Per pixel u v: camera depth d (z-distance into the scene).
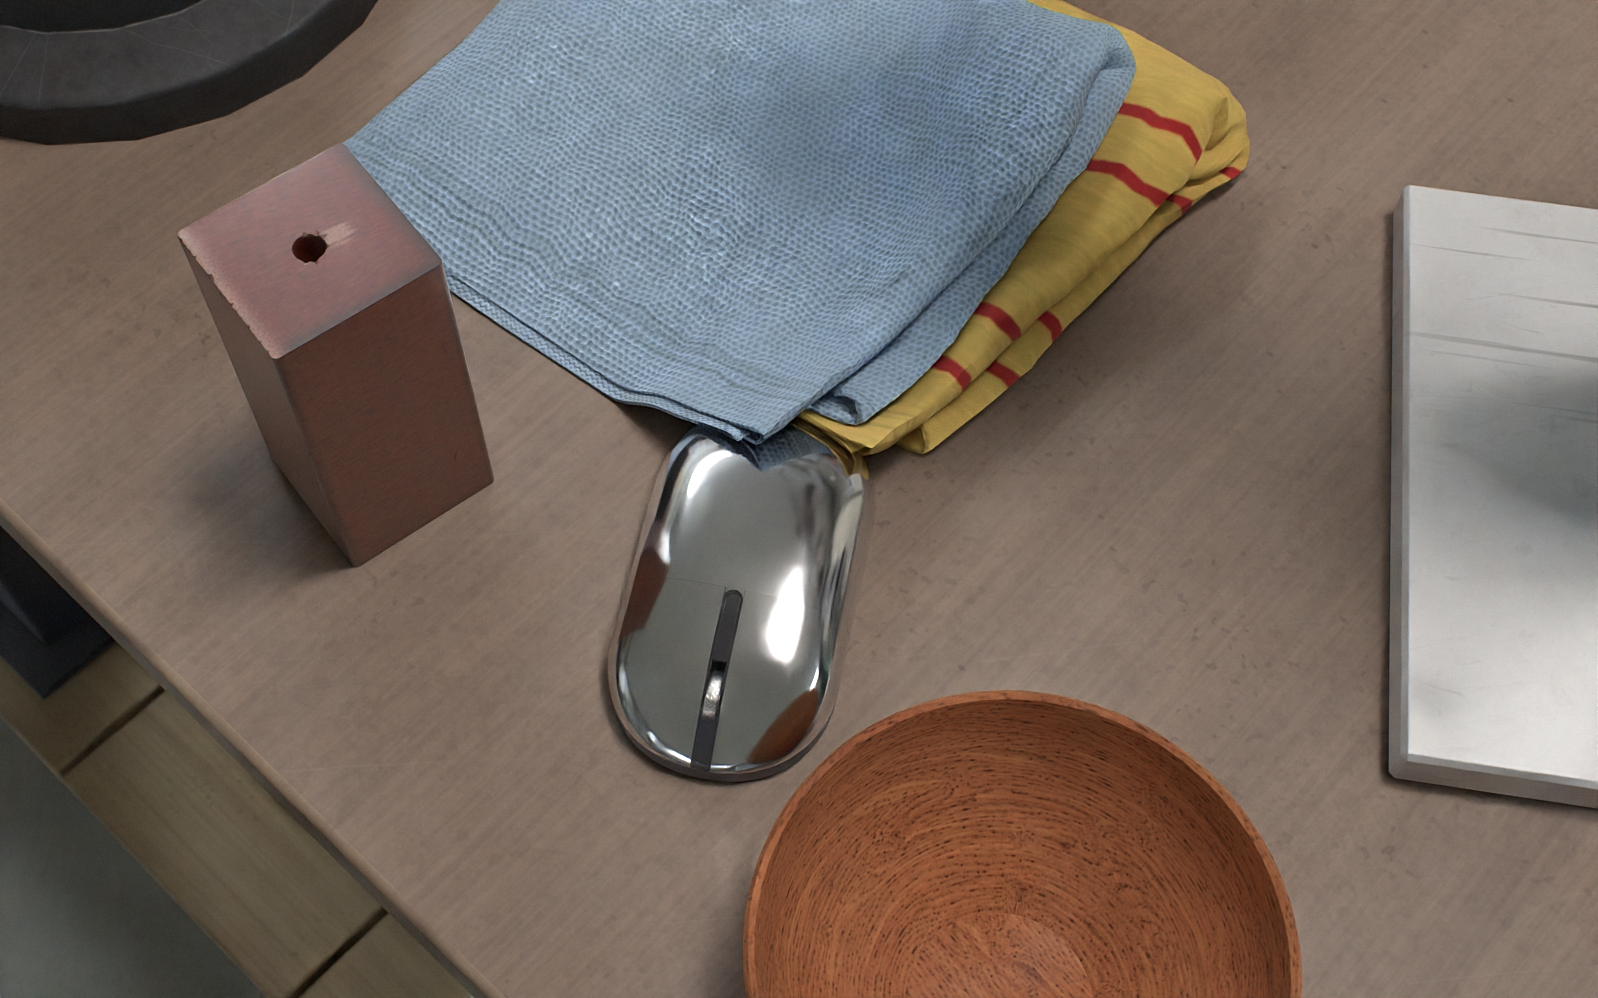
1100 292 0.567
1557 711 0.494
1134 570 0.529
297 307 0.447
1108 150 0.575
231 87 0.597
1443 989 0.473
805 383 0.525
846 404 0.534
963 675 0.513
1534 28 0.629
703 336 0.555
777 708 0.489
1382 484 0.544
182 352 0.561
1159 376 0.561
